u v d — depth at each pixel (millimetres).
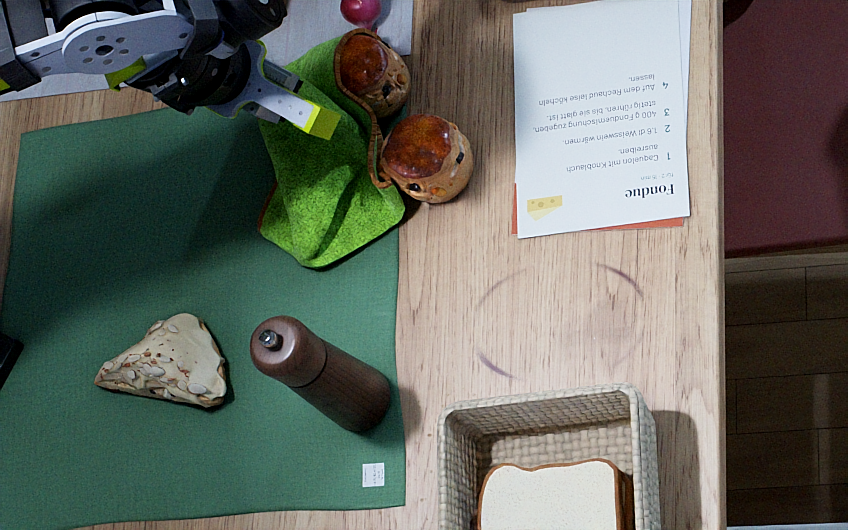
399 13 1553
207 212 1530
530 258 1470
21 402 1509
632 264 1454
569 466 1367
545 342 1447
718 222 1454
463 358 1455
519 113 1505
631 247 1458
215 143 1548
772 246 1748
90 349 1512
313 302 1490
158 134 1560
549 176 1484
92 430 1491
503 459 1419
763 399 2185
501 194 1490
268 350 1299
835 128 1770
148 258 1527
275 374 1301
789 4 1816
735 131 1786
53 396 1506
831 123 1772
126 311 1517
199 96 1266
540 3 1534
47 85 1594
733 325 2218
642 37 1506
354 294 1486
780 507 2145
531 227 1474
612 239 1463
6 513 1482
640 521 1320
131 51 1164
